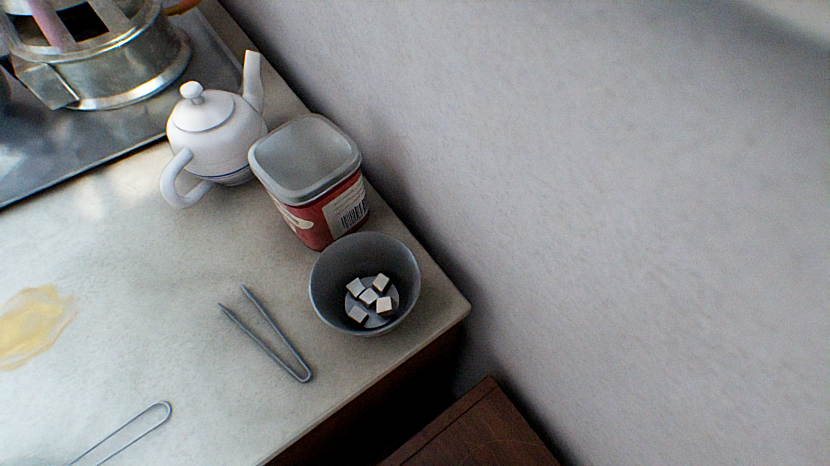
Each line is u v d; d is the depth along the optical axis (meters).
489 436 0.448
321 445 0.487
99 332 0.394
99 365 0.378
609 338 0.266
